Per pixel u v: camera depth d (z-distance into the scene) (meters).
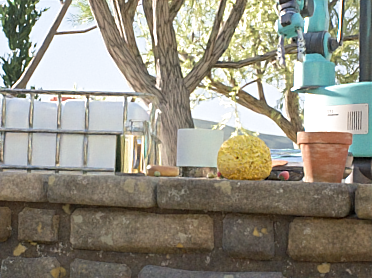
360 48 2.252
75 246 1.623
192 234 1.514
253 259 1.478
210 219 1.517
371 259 1.373
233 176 1.529
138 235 1.557
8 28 34.014
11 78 33.966
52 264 1.635
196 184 1.489
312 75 2.275
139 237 1.555
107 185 1.566
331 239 1.393
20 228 1.677
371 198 1.347
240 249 1.458
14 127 3.609
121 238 1.572
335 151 1.496
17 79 34.405
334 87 2.192
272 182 1.430
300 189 1.403
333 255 1.393
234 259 1.494
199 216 1.528
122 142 1.672
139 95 3.587
